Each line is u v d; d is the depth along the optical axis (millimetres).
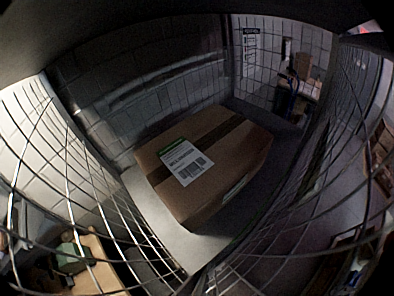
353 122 1641
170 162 390
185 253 367
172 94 662
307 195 188
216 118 488
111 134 518
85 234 632
